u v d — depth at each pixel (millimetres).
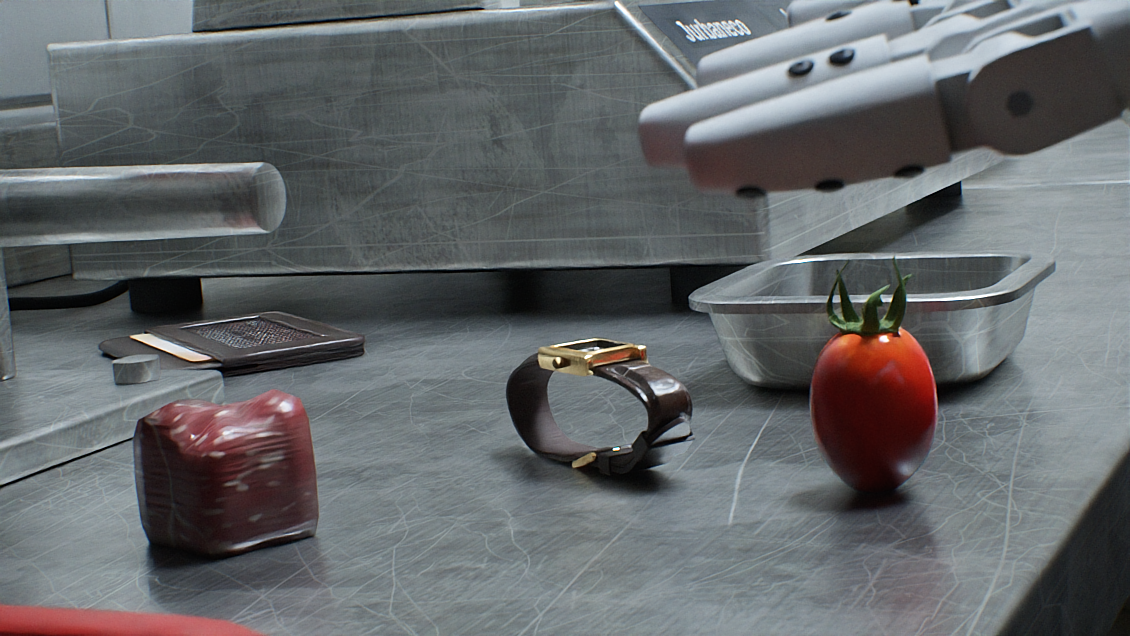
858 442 469
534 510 489
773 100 239
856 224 882
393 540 471
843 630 379
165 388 633
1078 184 1151
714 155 235
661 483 507
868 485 476
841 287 484
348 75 830
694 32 817
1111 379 593
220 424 470
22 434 573
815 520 460
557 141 798
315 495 479
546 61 794
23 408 614
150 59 867
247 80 849
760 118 234
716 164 235
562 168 799
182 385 640
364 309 863
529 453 554
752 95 253
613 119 787
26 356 803
